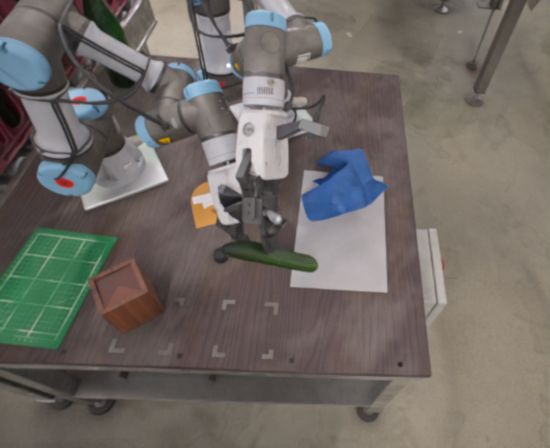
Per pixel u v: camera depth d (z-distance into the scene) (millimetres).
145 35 1490
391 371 732
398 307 810
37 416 1175
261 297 795
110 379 1061
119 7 1357
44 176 703
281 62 588
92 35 638
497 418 1288
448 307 1509
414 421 1260
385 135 1115
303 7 2772
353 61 2428
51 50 567
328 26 2648
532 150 2092
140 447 1152
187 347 724
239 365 714
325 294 812
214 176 682
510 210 1827
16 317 725
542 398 1338
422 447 1218
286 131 592
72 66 1128
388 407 1278
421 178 1895
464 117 2203
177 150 1010
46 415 1179
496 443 1244
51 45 568
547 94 2415
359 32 2639
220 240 865
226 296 790
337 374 729
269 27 567
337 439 1211
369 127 1129
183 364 706
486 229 1749
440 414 1280
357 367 731
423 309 812
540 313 1528
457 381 1347
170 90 702
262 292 802
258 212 596
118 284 683
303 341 751
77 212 873
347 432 1224
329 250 872
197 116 651
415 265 873
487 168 1978
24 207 869
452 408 1294
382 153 1071
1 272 776
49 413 1182
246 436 1193
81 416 1185
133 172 913
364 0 2917
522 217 1809
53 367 731
